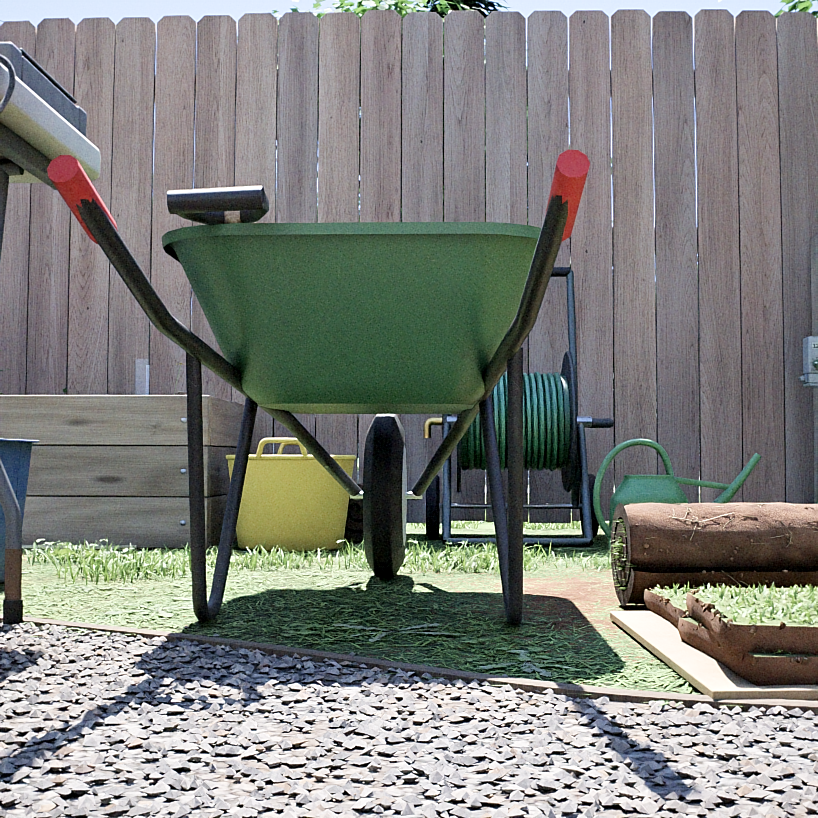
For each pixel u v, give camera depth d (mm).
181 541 3058
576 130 3820
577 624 1685
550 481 3769
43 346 3849
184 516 3061
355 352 1664
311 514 2972
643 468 3760
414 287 1614
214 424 3150
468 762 910
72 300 3854
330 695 1159
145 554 2699
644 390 3771
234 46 3874
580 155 1127
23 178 1798
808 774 855
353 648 1469
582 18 3837
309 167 3846
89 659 1388
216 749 939
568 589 2142
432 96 3842
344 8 17478
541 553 2822
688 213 3794
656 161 3806
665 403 3768
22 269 3864
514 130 3828
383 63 3855
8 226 3873
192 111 3870
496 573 2447
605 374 3778
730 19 3819
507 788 826
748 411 3756
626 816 779
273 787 830
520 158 3823
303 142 3851
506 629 1626
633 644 1498
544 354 3789
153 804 785
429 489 3450
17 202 3876
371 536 2184
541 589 2146
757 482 3745
